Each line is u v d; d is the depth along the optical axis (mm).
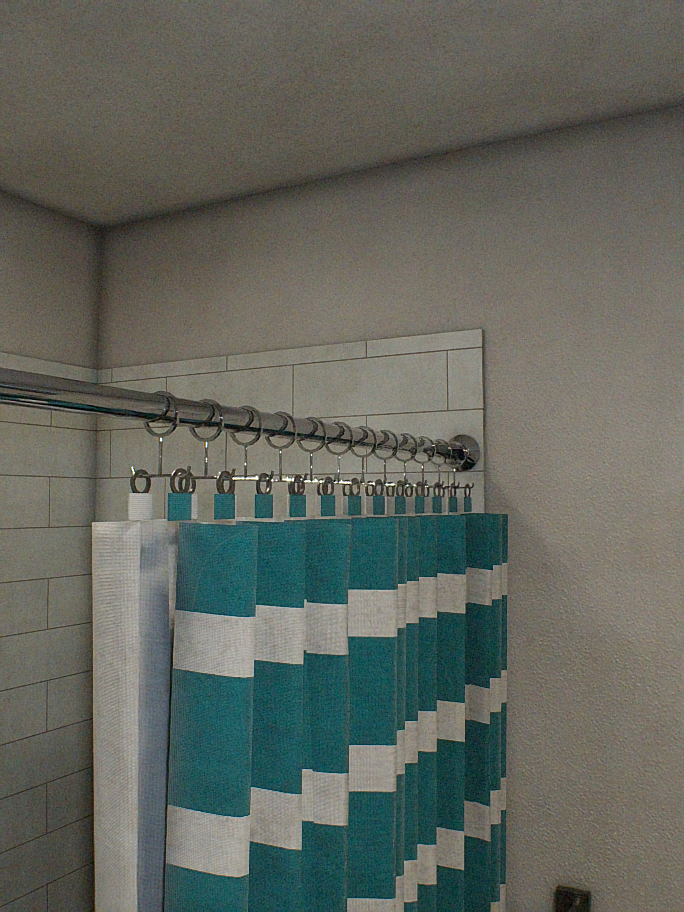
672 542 1178
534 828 1250
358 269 1454
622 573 1209
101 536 735
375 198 1445
